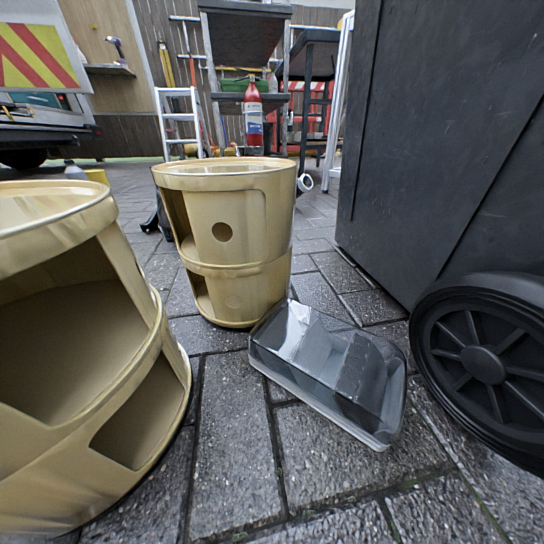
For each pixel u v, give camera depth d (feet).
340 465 0.718
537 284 0.548
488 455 0.738
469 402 0.756
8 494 0.389
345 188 1.695
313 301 1.442
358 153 1.419
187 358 0.989
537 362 0.584
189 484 0.693
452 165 0.842
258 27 3.772
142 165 9.014
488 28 0.662
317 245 2.180
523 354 0.612
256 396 0.918
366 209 1.464
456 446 0.760
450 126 0.824
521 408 0.632
